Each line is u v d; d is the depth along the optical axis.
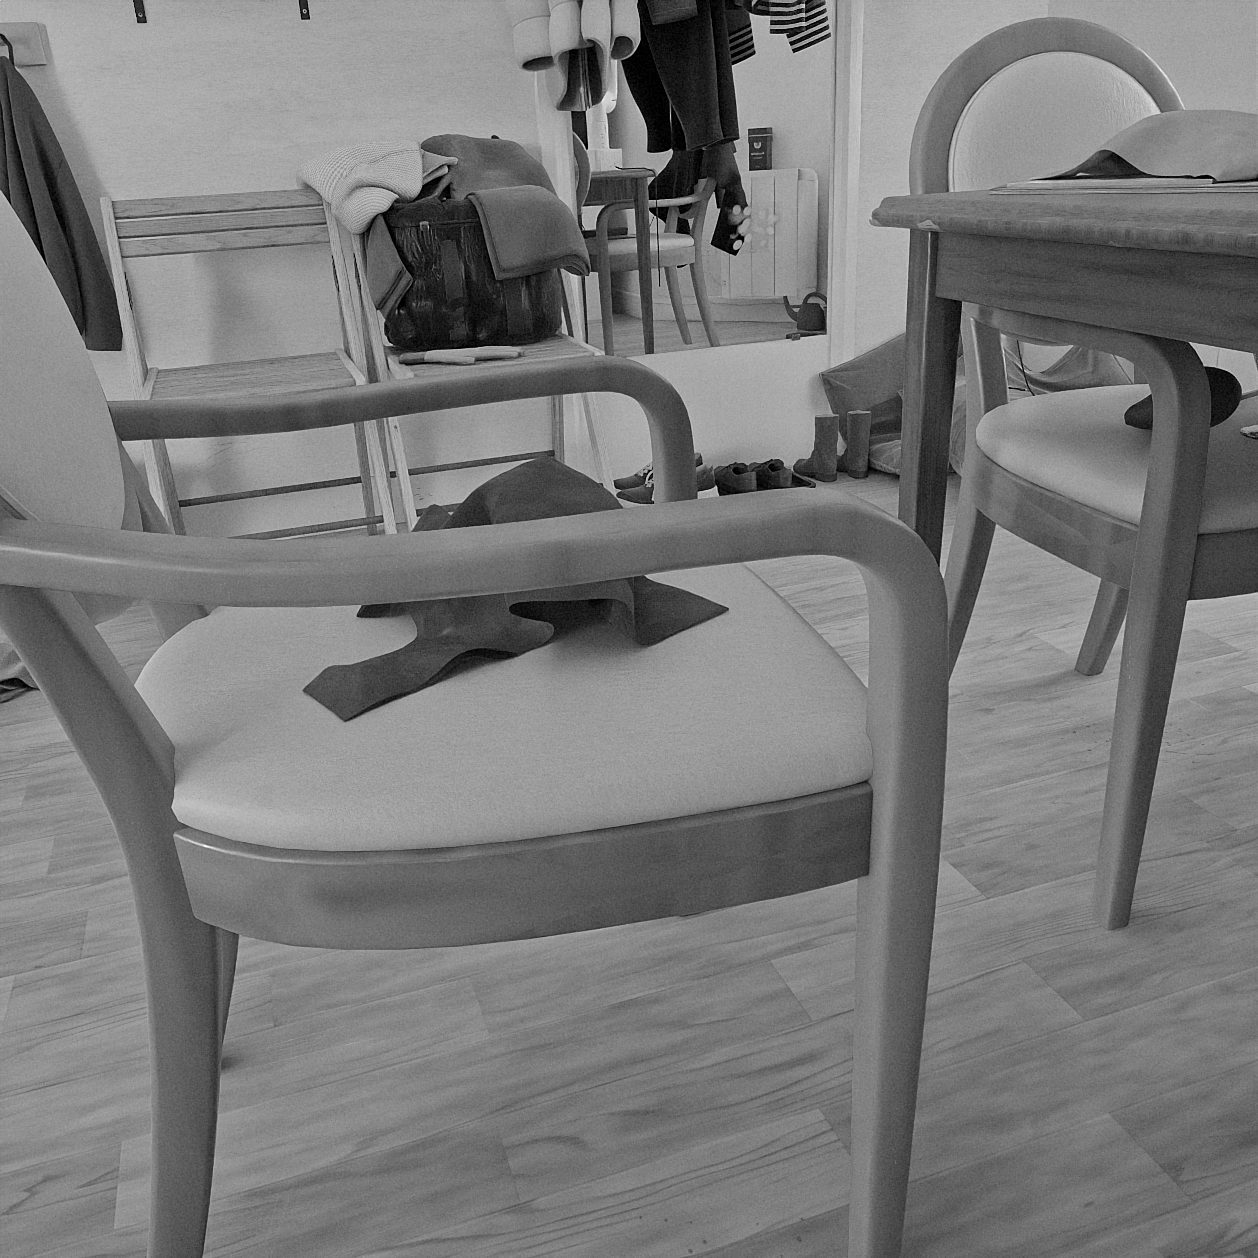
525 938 0.672
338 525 2.223
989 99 1.411
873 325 3.013
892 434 2.982
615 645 0.794
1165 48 2.780
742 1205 0.935
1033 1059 1.065
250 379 2.136
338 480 2.581
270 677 0.779
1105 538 1.141
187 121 2.339
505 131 2.544
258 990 1.214
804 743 0.677
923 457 1.294
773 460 2.825
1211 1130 0.979
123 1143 1.031
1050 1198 0.926
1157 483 1.040
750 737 0.679
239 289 2.483
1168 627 1.083
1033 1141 0.979
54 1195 0.982
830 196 2.840
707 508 0.592
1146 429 1.272
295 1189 0.974
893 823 0.676
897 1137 0.783
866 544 0.600
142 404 0.895
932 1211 0.920
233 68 2.332
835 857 0.696
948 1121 1.003
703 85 2.473
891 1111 0.771
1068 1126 0.991
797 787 0.672
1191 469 1.023
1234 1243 0.880
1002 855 1.367
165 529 0.901
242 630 0.866
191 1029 0.737
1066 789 1.496
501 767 0.660
